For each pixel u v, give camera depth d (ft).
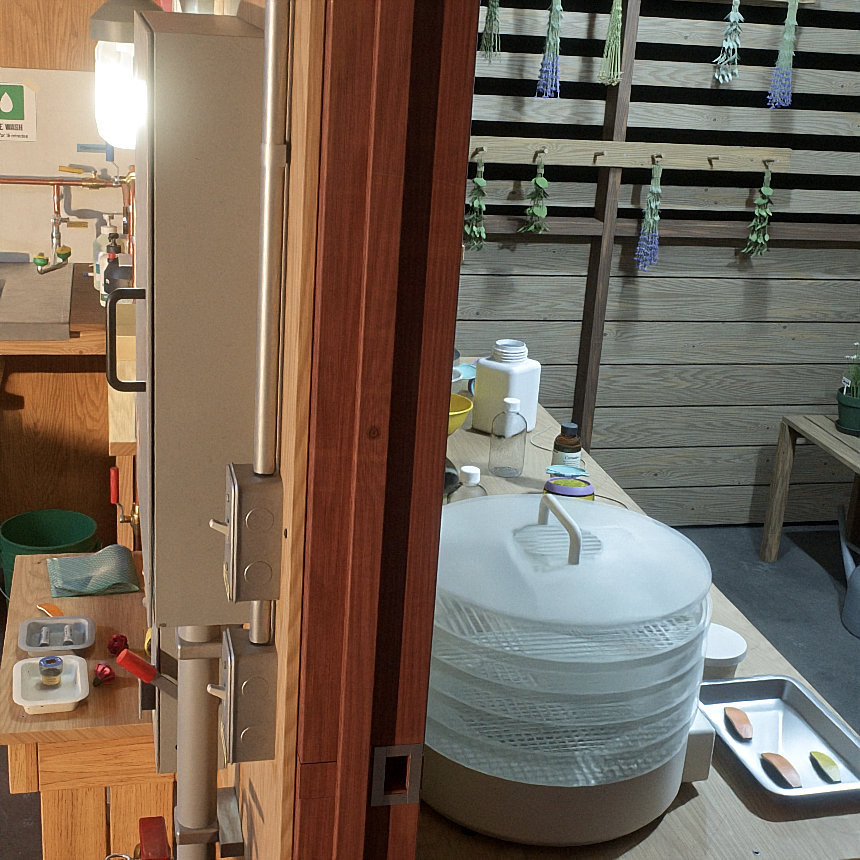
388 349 3.081
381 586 3.328
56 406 12.114
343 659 3.347
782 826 4.582
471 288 12.959
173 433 3.609
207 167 3.394
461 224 3.062
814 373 14.164
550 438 8.272
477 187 12.142
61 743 5.881
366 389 3.101
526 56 12.324
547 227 12.627
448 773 4.358
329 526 3.240
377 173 2.937
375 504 3.205
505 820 4.301
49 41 11.073
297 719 3.467
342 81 2.892
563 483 6.934
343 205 2.984
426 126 2.967
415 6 2.839
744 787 4.791
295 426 3.194
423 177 3.004
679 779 4.583
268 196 3.199
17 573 7.188
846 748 5.003
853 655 11.980
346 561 3.283
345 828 3.499
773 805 4.697
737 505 14.497
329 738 3.442
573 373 13.516
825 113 13.197
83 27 11.097
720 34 12.679
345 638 3.316
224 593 3.803
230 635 3.627
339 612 3.325
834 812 4.681
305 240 3.048
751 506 14.543
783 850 4.454
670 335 13.623
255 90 3.357
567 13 12.277
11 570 10.902
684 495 14.300
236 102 3.357
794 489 14.597
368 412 3.122
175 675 4.953
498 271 12.965
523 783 4.243
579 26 12.343
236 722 3.588
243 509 3.386
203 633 4.338
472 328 13.101
